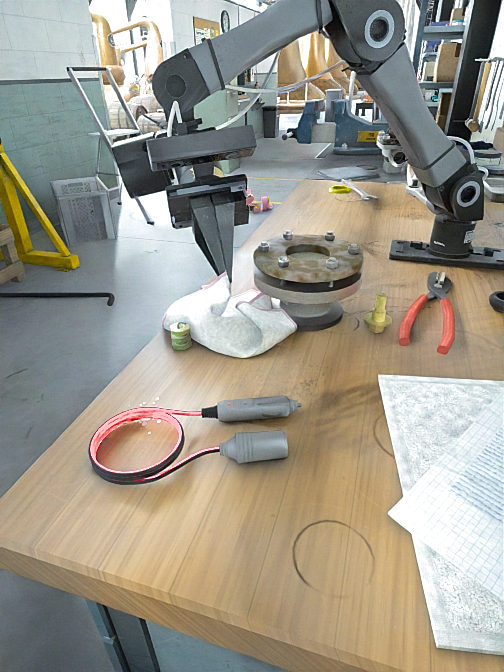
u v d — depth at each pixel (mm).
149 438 384
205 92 527
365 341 515
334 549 292
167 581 276
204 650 392
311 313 542
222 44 502
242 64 516
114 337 2263
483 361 476
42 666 1008
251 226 3843
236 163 6051
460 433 376
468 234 687
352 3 495
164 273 2975
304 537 300
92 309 2538
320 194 1128
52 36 3655
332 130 1680
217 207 514
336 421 399
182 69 510
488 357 482
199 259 3187
